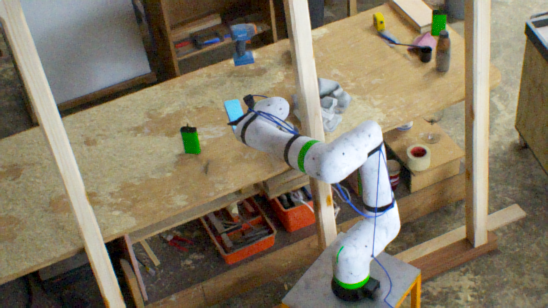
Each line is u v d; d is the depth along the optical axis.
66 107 5.315
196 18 5.477
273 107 3.223
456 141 4.834
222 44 5.348
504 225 4.357
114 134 3.787
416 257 4.231
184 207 3.425
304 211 4.068
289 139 3.017
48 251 3.317
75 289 3.995
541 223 4.346
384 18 4.247
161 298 3.911
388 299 3.217
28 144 3.790
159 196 3.482
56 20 5.074
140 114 3.873
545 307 3.980
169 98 3.936
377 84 3.878
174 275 4.001
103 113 3.897
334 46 4.116
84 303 3.884
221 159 3.609
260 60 4.088
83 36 5.185
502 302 4.020
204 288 4.011
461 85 3.821
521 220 4.372
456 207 4.474
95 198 3.505
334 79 3.932
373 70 3.955
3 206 3.523
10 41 2.685
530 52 4.260
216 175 3.542
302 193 4.119
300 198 4.064
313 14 5.470
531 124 4.437
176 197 3.468
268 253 4.046
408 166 4.152
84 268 3.991
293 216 4.057
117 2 5.174
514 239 4.286
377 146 2.970
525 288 4.066
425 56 3.934
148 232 3.724
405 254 4.251
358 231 3.139
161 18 5.099
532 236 4.290
